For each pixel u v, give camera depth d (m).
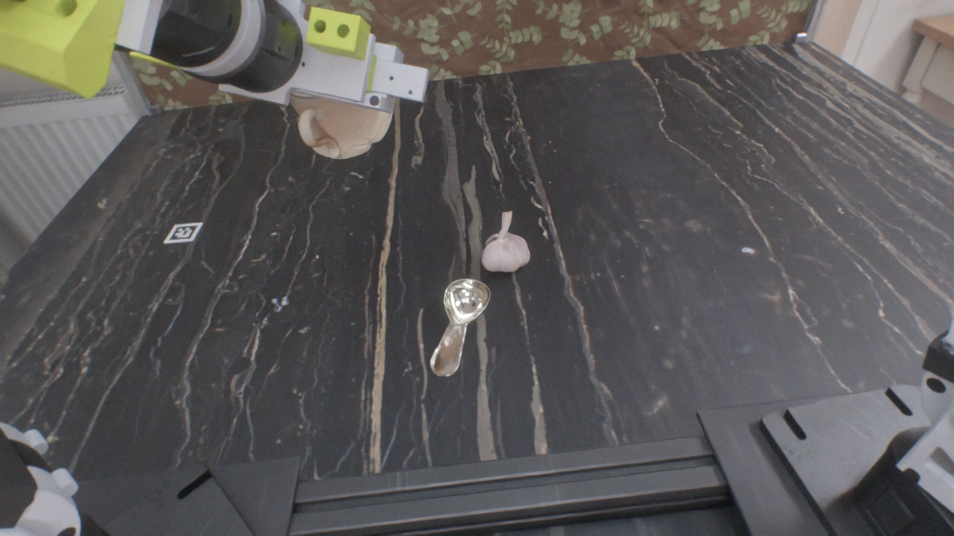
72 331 0.618
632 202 0.718
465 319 0.581
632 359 0.526
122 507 0.405
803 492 0.371
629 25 1.034
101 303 0.651
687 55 1.068
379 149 0.882
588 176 0.773
